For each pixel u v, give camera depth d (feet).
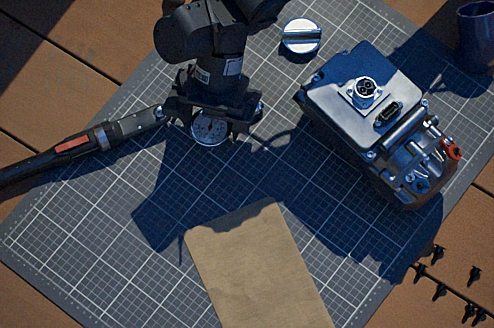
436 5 5.713
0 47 5.614
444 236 5.369
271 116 5.520
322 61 5.607
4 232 5.334
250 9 4.763
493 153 5.482
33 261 5.296
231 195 5.402
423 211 5.393
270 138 5.488
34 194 5.390
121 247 5.322
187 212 5.375
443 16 5.696
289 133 5.496
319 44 5.599
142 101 5.533
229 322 5.221
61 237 5.331
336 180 5.431
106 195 5.394
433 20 5.689
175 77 5.261
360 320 5.239
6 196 5.394
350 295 5.272
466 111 5.542
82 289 5.262
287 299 5.258
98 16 5.669
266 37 5.640
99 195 5.393
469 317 5.259
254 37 5.639
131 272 5.288
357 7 5.694
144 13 5.678
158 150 5.462
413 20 5.688
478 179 5.452
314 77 5.143
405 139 5.081
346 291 5.277
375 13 5.686
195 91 5.070
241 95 5.102
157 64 5.590
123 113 5.514
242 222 5.360
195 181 5.420
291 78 5.579
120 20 5.665
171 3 5.669
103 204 5.381
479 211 5.407
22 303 5.248
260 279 5.283
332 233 5.356
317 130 5.345
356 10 5.689
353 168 5.450
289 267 5.301
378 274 5.302
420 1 5.718
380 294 5.275
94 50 5.616
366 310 5.252
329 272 5.302
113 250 5.317
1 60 5.594
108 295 5.255
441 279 5.309
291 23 5.616
